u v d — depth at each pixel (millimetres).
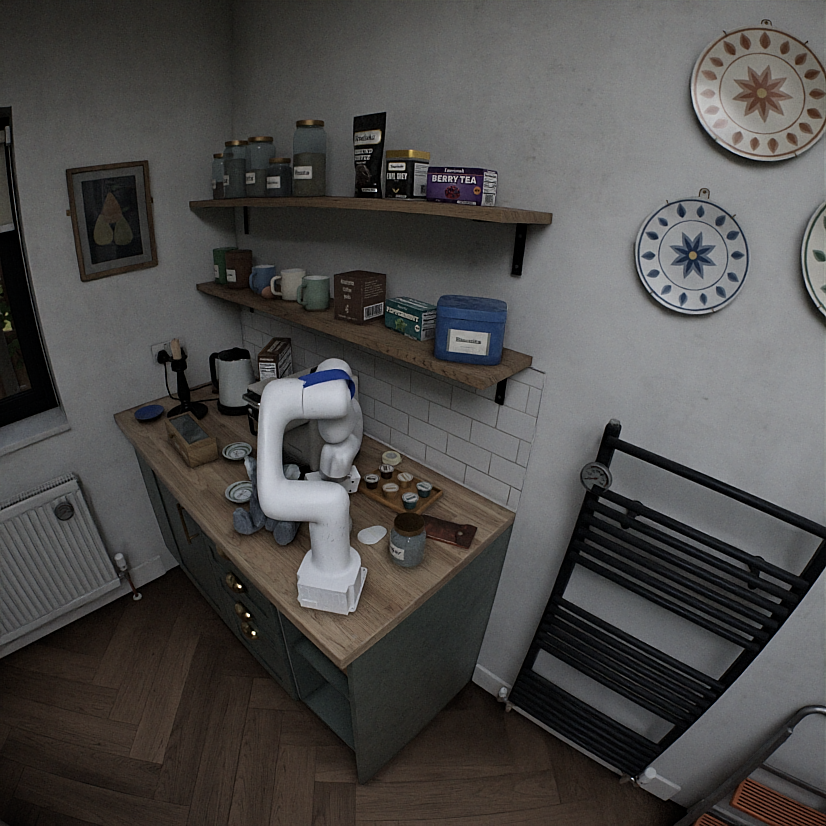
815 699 744
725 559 856
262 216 1583
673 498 911
